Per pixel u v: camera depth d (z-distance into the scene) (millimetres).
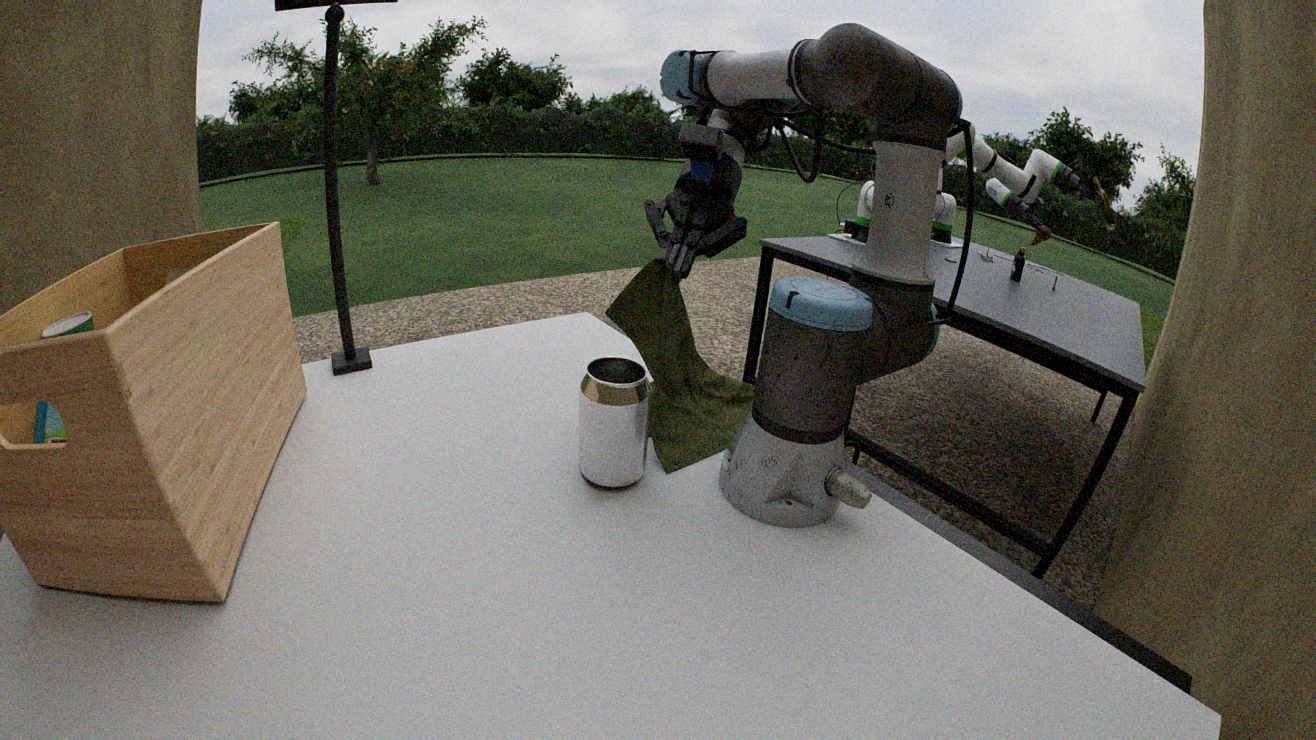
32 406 212
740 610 345
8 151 253
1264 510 293
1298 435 255
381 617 300
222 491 300
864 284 454
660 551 400
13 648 108
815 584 370
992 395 2391
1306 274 295
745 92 453
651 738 246
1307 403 247
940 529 432
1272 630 164
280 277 479
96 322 329
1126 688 219
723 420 600
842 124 33738
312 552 339
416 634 293
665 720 259
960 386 2471
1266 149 496
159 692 173
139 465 202
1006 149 34578
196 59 1211
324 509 388
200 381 287
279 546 335
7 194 273
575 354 746
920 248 428
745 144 611
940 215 2203
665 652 308
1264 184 523
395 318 2780
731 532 426
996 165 1591
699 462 521
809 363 390
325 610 292
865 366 408
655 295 538
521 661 289
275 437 435
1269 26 331
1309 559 149
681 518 440
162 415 227
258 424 395
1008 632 303
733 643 317
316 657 253
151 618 221
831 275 1502
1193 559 483
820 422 409
